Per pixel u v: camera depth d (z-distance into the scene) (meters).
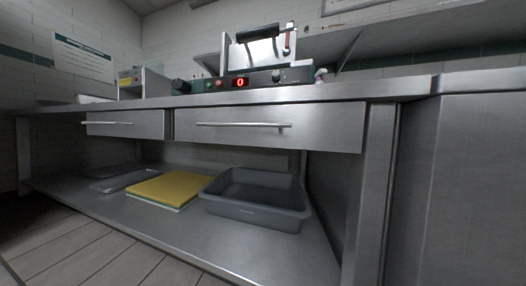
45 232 0.511
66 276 0.363
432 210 0.145
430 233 0.146
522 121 0.122
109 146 1.115
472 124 0.133
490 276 0.133
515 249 0.127
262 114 0.219
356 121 0.175
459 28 0.494
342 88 0.173
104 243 0.470
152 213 0.473
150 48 1.273
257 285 0.262
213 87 0.290
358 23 0.497
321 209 0.490
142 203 0.534
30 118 0.758
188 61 1.123
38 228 0.529
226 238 0.373
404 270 0.168
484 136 0.131
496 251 0.131
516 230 0.126
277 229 0.403
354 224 0.208
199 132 0.264
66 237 0.490
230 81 0.276
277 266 0.299
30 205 0.679
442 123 0.140
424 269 0.149
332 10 0.752
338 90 0.174
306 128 0.196
